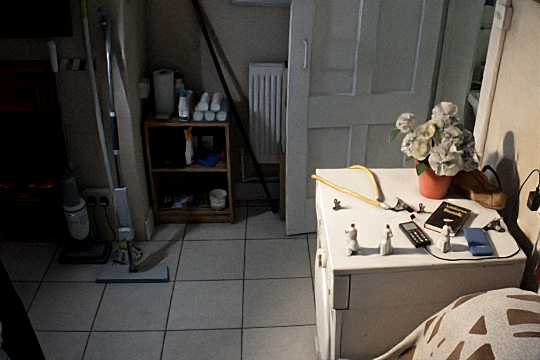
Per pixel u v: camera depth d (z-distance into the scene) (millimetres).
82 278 2377
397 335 1676
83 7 2097
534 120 1831
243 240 2917
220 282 2577
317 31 2577
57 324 2082
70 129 2340
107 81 2309
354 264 1515
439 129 1796
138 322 2221
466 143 1850
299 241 3002
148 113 2796
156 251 2685
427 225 1737
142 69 2623
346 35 2657
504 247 1708
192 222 2965
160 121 2649
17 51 2095
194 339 2212
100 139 2340
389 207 1804
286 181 2876
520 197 1936
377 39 2744
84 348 2011
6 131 2398
